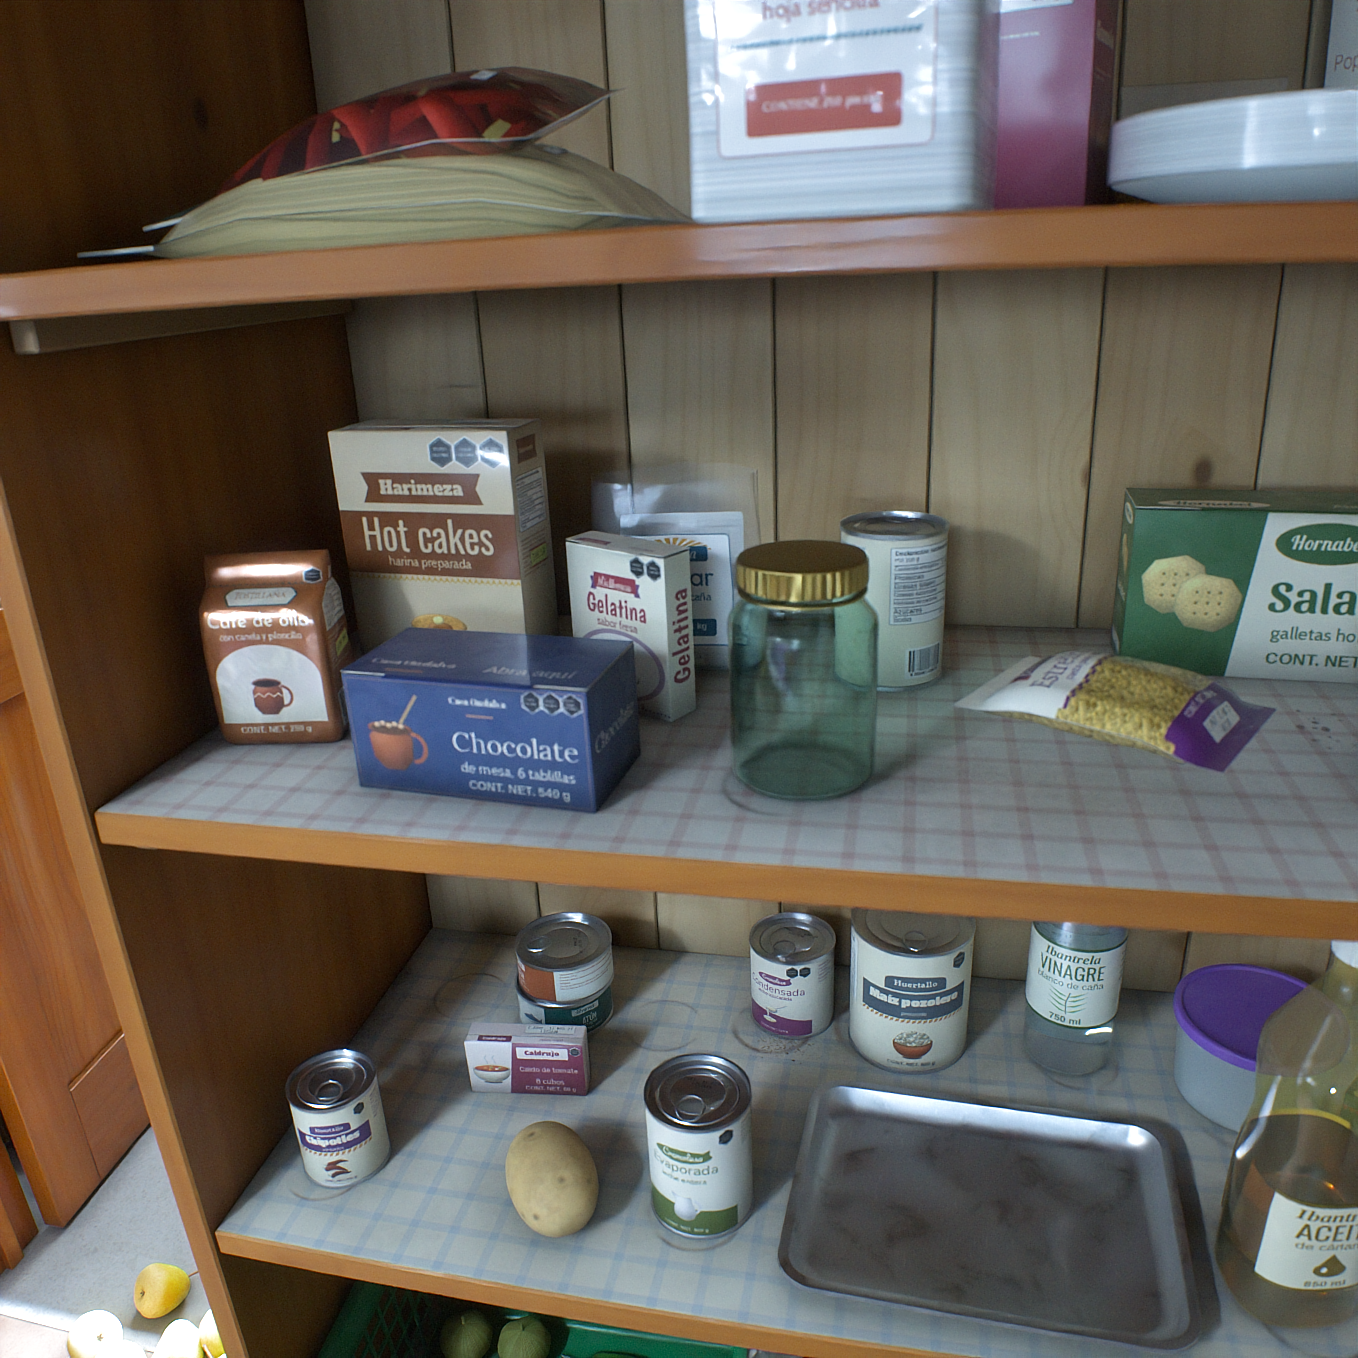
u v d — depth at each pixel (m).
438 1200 0.767
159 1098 0.699
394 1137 0.827
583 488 0.893
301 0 0.799
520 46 0.779
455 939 1.074
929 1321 0.659
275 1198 0.773
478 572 0.716
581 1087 0.858
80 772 0.615
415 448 0.698
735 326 0.820
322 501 0.866
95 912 0.648
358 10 0.793
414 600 0.740
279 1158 0.810
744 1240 0.724
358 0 0.791
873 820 0.575
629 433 0.869
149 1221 1.793
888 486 0.839
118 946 0.655
